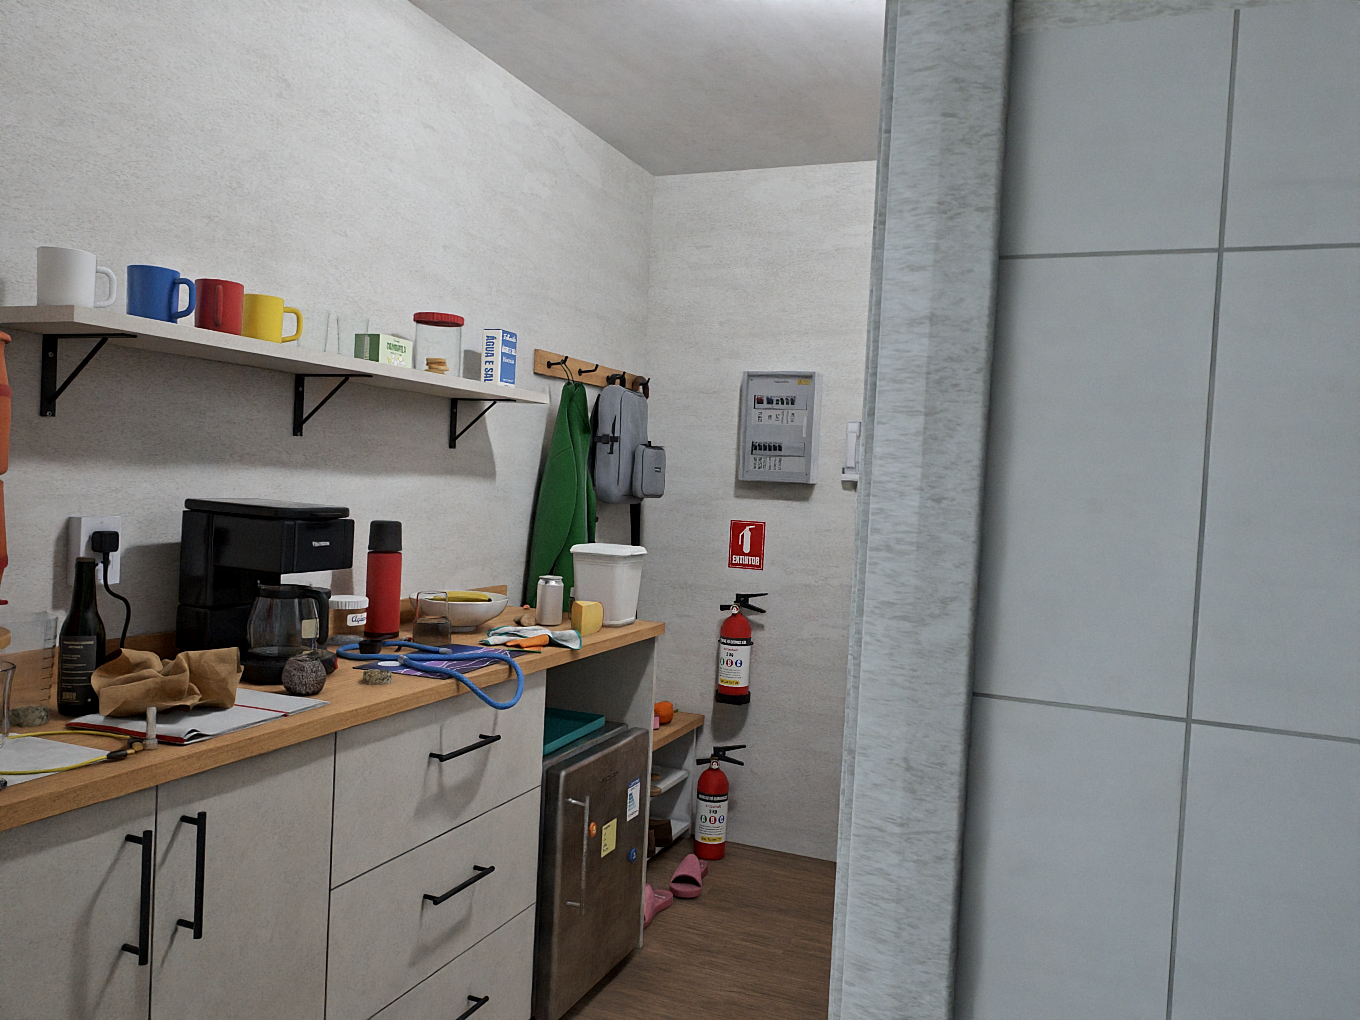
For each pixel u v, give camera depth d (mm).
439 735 1891
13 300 1617
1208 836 436
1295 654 423
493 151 2811
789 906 3145
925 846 468
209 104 1938
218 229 1974
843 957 497
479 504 2850
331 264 2262
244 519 1778
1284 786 425
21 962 1169
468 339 2755
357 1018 1723
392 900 1792
